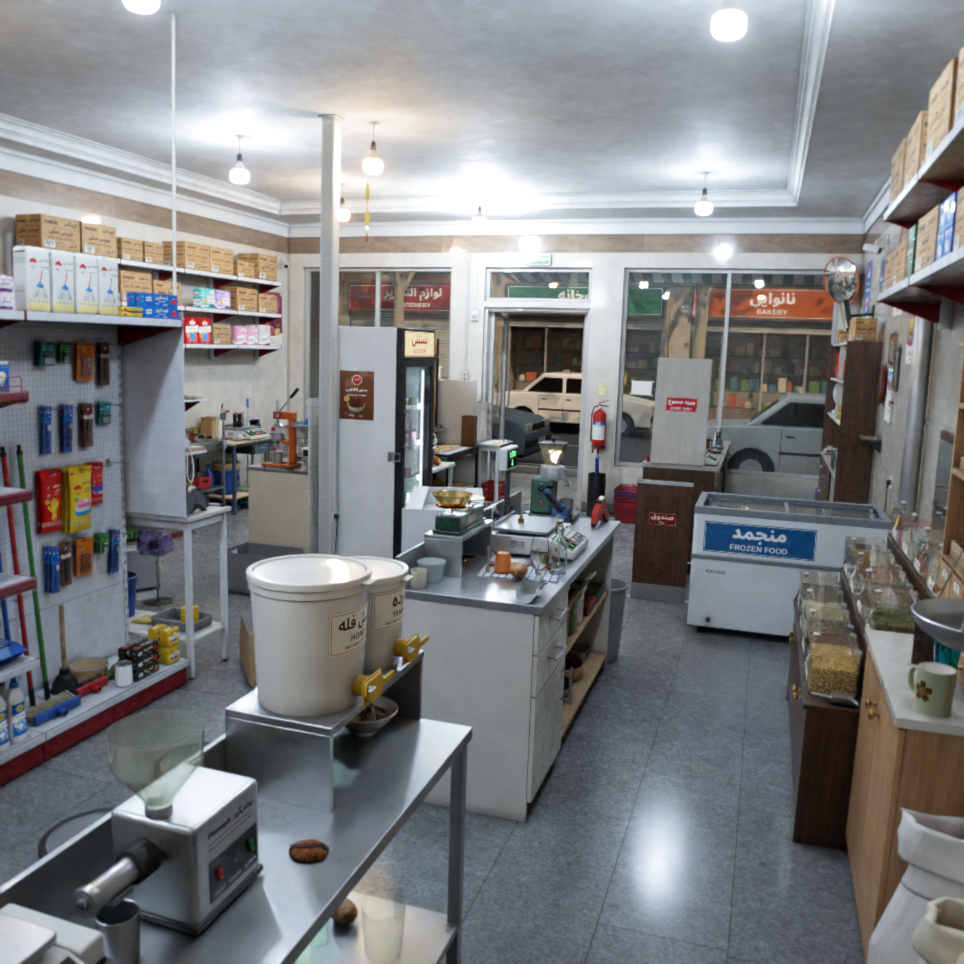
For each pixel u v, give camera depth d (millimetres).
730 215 8949
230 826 1560
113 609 4611
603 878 3030
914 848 2135
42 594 4128
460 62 4835
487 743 3388
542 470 4880
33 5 4081
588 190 8617
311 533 6576
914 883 2171
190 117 6180
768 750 4064
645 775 3794
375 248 10401
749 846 3251
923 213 4027
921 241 3204
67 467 4200
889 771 2407
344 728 2341
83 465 4260
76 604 4348
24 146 6563
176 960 1425
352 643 1966
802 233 8909
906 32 3734
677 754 4004
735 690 4794
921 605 1943
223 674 4793
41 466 4060
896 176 4020
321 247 6200
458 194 9088
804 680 3442
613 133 6316
